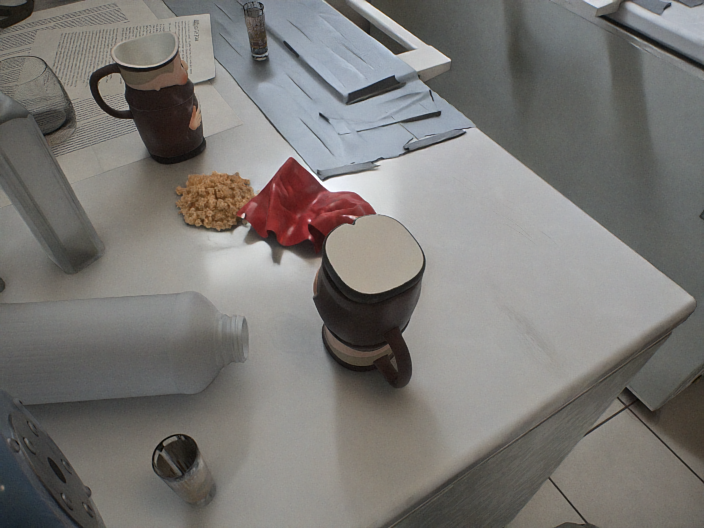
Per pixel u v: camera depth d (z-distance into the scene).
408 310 0.412
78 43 0.853
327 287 0.399
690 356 1.142
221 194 0.596
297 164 0.603
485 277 0.550
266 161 0.669
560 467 1.274
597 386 0.541
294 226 0.589
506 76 1.265
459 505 0.573
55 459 0.265
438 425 0.448
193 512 0.405
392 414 0.455
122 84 0.778
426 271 0.555
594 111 1.095
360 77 0.774
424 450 0.435
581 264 0.561
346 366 0.478
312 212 0.599
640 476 1.261
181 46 0.848
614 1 0.933
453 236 0.587
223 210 0.594
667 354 1.194
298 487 0.416
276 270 0.556
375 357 0.465
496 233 0.589
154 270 0.556
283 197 0.586
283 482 0.419
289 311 0.523
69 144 0.690
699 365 1.133
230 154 0.677
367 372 0.480
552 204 0.619
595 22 1.013
